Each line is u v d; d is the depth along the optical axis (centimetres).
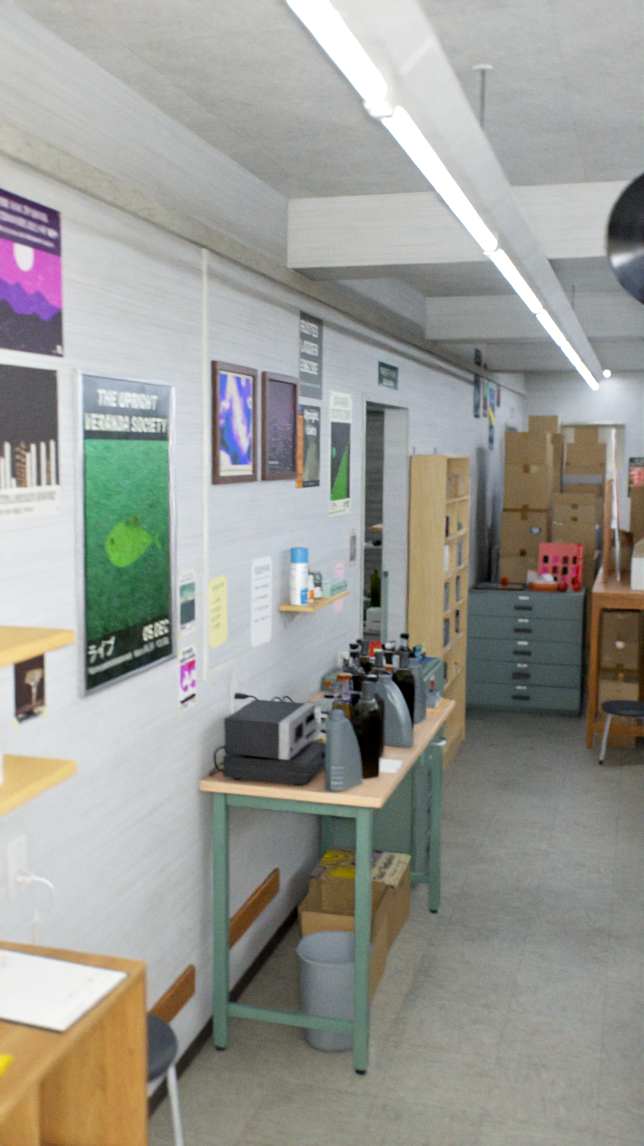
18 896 236.3
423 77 167.7
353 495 498.3
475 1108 312.2
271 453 383.7
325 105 285.3
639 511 873.6
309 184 370.7
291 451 405.4
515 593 773.7
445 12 224.0
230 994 365.4
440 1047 343.9
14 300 225.6
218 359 335.3
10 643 192.9
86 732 263.0
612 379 1153.4
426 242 380.2
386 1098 316.6
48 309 238.5
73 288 249.3
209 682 337.9
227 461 343.4
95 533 261.9
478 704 788.6
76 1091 216.1
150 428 289.0
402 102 174.8
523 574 858.5
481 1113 309.8
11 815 232.5
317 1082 324.3
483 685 784.3
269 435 381.0
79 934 263.4
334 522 469.1
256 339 367.2
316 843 460.5
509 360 889.6
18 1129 173.2
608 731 687.6
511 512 856.2
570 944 416.4
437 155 206.1
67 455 249.5
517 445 852.3
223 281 336.8
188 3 220.5
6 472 225.1
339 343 466.2
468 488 693.8
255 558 374.2
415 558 617.5
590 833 537.4
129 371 277.9
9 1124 173.5
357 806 320.2
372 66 158.4
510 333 631.4
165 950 313.1
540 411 1176.7
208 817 341.3
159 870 307.0
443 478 608.8
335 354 460.9
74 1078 216.0
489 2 218.8
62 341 244.7
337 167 348.0
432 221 379.0
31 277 231.5
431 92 174.5
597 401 1159.7
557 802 584.4
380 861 429.4
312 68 257.6
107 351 266.1
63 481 248.2
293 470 408.3
